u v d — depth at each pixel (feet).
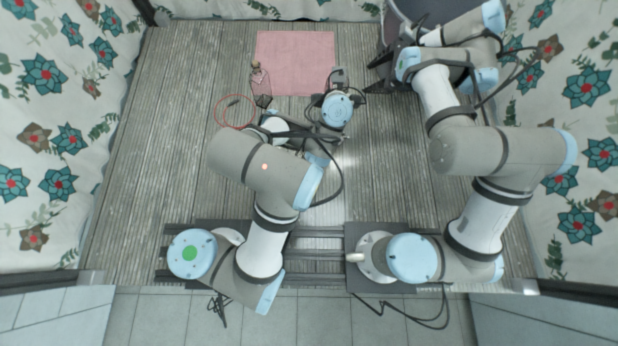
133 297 4.374
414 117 2.650
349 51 2.951
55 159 1.949
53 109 1.981
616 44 1.651
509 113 2.494
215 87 2.774
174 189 2.379
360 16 3.042
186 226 2.165
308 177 1.074
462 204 2.336
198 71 2.848
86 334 3.566
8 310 2.604
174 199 2.346
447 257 1.456
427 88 1.363
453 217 2.295
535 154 1.056
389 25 2.145
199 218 2.170
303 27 3.077
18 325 2.699
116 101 2.655
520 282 2.017
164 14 2.985
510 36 2.524
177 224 2.171
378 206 2.328
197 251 1.436
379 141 2.554
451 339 4.172
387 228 2.144
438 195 2.365
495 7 1.414
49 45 1.950
